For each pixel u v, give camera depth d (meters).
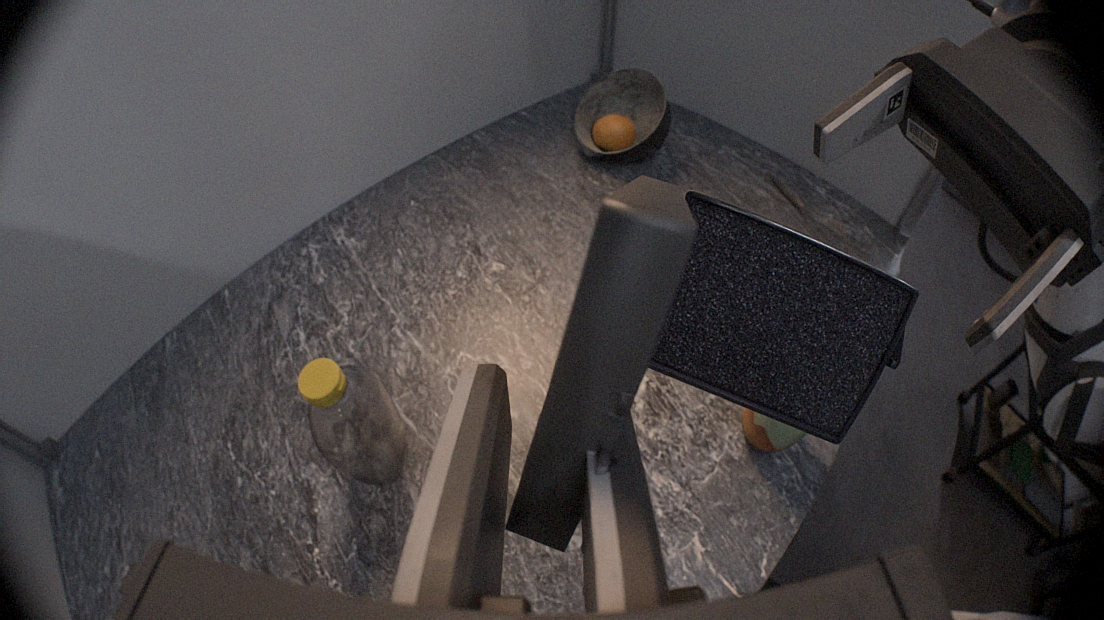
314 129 0.631
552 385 0.065
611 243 0.055
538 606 0.388
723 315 0.143
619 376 0.061
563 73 0.995
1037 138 0.075
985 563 0.870
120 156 0.385
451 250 0.686
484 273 0.656
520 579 0.406
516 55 0.853
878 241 0.719
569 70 1.003
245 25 0.427
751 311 0.139
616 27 0.970
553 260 0.671
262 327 0.599
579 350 0.062
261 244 0.675
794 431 0.405
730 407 0.521
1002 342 1.463
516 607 0.051
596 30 0.971
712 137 0.912
